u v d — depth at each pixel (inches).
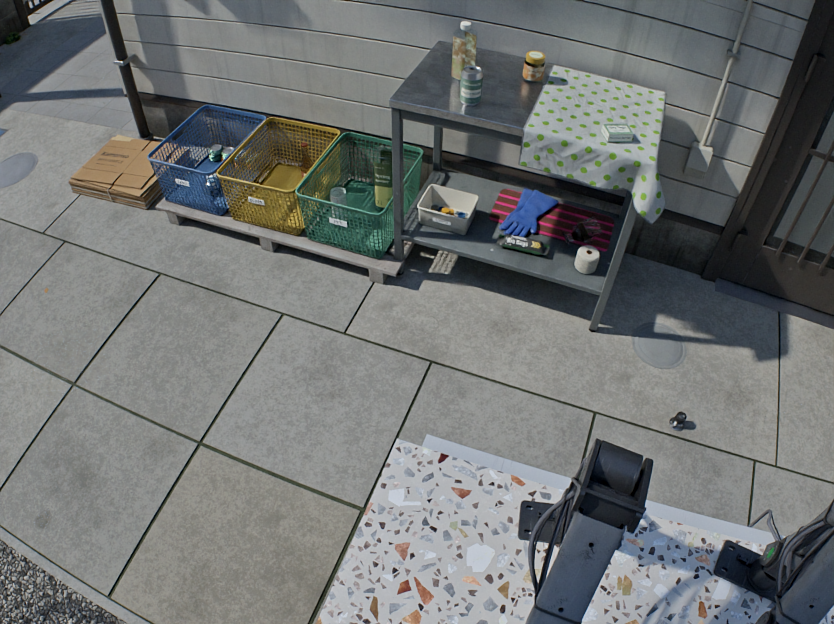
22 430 78.84
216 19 95.40
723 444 79.87
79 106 133.09
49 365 86.10
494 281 97.99
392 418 82.33
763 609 38.16
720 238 92.04
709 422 82.10
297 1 88.19
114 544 69.56
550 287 97.41
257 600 66.53
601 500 27.22
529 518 42.77
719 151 81.95
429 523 42.91
